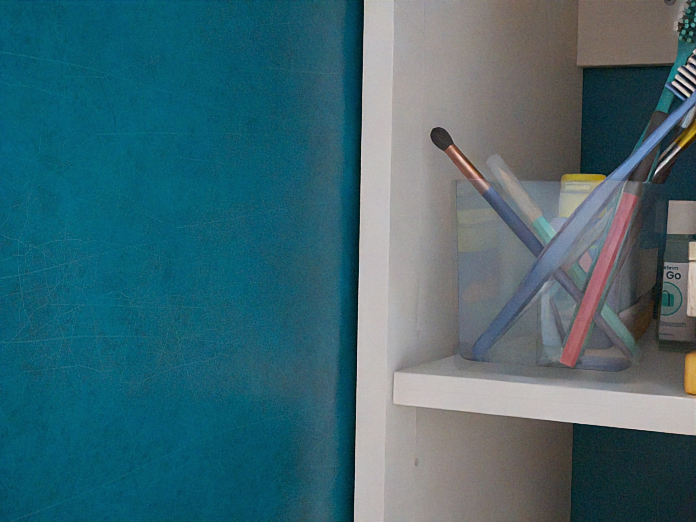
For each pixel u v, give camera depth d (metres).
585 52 0.830
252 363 0.522
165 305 0.465
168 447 0.470
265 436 0.534
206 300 0.489
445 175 0.643
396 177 0.591
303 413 0.562
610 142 0.843
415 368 0.603
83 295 0.423
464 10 0.657
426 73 0.617
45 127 0.403
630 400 0.541
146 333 0.455
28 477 0.402
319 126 0.565
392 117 0.584
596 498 0.856
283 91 0.535
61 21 0.407
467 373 0.590
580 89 0.844
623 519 0.847
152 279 0.457
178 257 0.471
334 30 0.574
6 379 0.391
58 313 0.412
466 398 0.576
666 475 0.833
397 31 0.586
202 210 0.484
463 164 0.602
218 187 0.494
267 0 0.521
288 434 0.551
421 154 0.615
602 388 0.551
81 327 0.423
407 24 0.595
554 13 0.789
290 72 0.540
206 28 0.482
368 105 0.589
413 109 0.605
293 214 0.547
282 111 0.535
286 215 0.542
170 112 0.463
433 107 0.626
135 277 0.448
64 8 0.409
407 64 0.597
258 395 0.527
